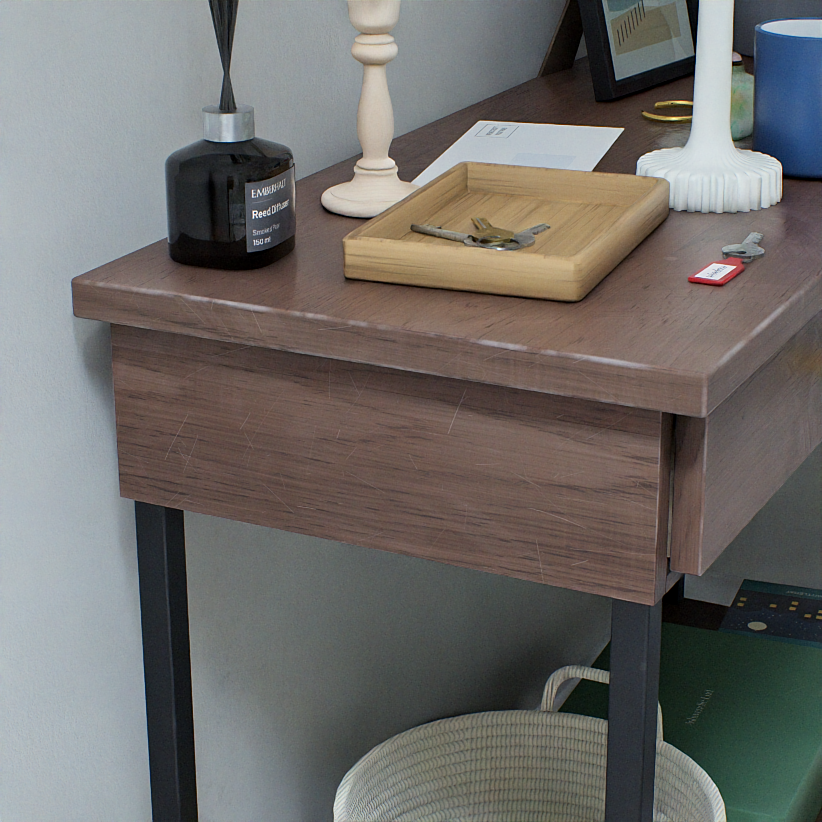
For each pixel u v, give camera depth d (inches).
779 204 52.18
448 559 45.03
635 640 43.70
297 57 55.54
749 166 51.97
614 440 42.26
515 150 57.80
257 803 60.05
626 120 61.53
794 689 70.72
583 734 60.83
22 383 46.77
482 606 72.93
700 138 52.16
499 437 43.49
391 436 44.71
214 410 46.67
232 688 57.67
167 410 47.28
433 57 62.84
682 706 69.64
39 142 45.95
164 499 48.13
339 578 62.56
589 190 51.34
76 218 47.65
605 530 43.02
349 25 57.83
